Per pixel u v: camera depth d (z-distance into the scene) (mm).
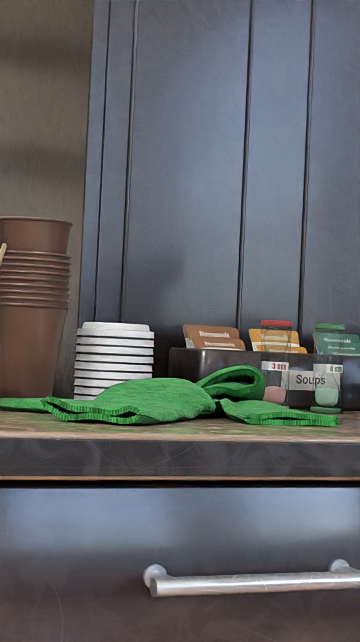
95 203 1359
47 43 1494
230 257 1424
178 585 795
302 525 880
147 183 1383
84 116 1365
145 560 831
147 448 812
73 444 791
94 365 1243
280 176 1451
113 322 1366
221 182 1420
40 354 1206
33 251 1197
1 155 1642
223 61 1422
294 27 1460
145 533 831
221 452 834
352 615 897
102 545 819
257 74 1440
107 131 1364
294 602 877
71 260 1378
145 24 1382
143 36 1381
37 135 1510
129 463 807
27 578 798
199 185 1409
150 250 1384
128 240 1373
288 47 1456
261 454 846
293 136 1459
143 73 1381
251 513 864
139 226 1379
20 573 796
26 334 1199
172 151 1395
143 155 1381
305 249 1461
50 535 804
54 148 1450
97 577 817
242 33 1432
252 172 1436
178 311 1397
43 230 1202
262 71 1442
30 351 1201
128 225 1370
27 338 1199
